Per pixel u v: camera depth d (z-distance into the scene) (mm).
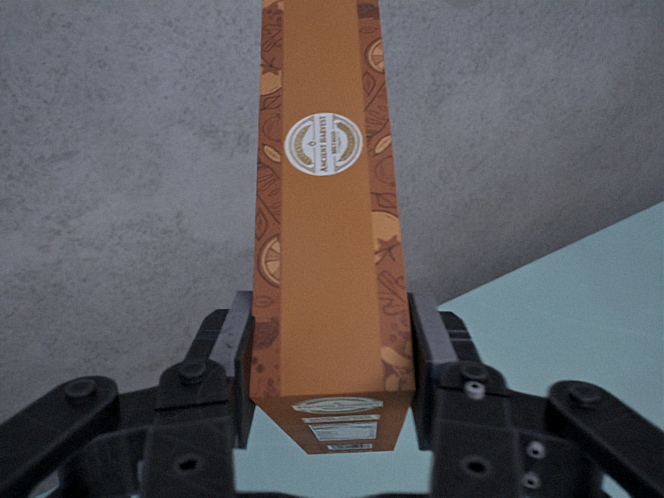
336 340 126
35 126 599
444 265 1193
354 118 154
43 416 92
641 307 568
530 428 99
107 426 97
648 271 605
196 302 885
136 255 769
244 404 116
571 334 543
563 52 957
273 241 138
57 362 818
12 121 584
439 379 113
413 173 956
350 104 156
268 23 171
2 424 90
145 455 77
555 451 97
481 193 1096
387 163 147
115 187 690
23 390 818
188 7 601
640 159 1341
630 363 519
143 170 694
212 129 707
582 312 563
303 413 142
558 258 619
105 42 582
